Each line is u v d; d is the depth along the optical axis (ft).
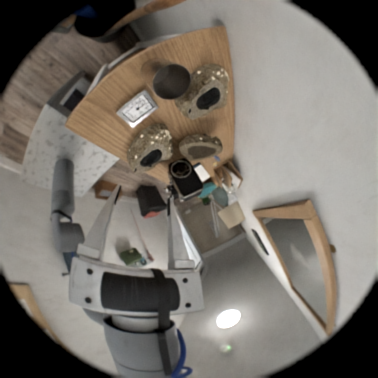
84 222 3.244
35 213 1.518
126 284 0.225
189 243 11.253
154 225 7.542
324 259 0.462
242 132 1.161
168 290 0.256
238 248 11.746
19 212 0.945
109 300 0.167
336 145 0.271
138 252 4.428
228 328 2.178
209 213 16.801
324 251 0.471
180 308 0.258
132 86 0.468
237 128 1.207
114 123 0.601
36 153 0.627
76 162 1.161
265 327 1.460
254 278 4.862
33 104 0.721
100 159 1.387
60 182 0.845
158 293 0.237
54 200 0.732
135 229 5.706
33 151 0.577
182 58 0.432
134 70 0.394
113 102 0.488
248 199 2.636
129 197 6.721
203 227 16.514
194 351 1.343
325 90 0.179
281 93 0.420
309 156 0.491
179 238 0.503
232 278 6.214
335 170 0.329
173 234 0.504
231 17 0.186
